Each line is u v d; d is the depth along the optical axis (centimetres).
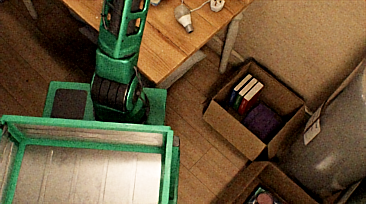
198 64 228.0
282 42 183.4
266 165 177.1
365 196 162.4
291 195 185.0
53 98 130.7
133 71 106.3
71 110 129.0
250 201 187.7
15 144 113.5
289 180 174.9
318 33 162.3
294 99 193.8
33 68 223.3
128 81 104.9
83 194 111.6
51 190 111.8
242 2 153.9
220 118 191.7
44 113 128.3
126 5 90.0
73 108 129.3
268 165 180.6
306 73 186.2
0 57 225.5
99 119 122.6
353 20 144.6
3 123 103.9
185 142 207.8
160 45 144.3
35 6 241.3
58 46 229.9
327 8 149.7
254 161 189.6
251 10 183.9
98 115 118.6
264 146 181.3
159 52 143.1
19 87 218.0
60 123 103.7
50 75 221.8
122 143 116.2
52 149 116.8
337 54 162.6
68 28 235.4
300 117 194.1
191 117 214.0
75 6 150.4
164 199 96.3
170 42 145.0
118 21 95.1
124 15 91.5
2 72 221.5
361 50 151.7
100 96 107.4
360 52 152.7
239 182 181.6
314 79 184.8
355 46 152.5
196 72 225.8
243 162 204.4
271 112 208.9
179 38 145.9
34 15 233.5
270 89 203.6
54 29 234.7
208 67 227.4
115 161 116.0
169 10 151.1
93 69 224.3
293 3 161.0
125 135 109.2
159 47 143.9
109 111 115.1
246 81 201.8
